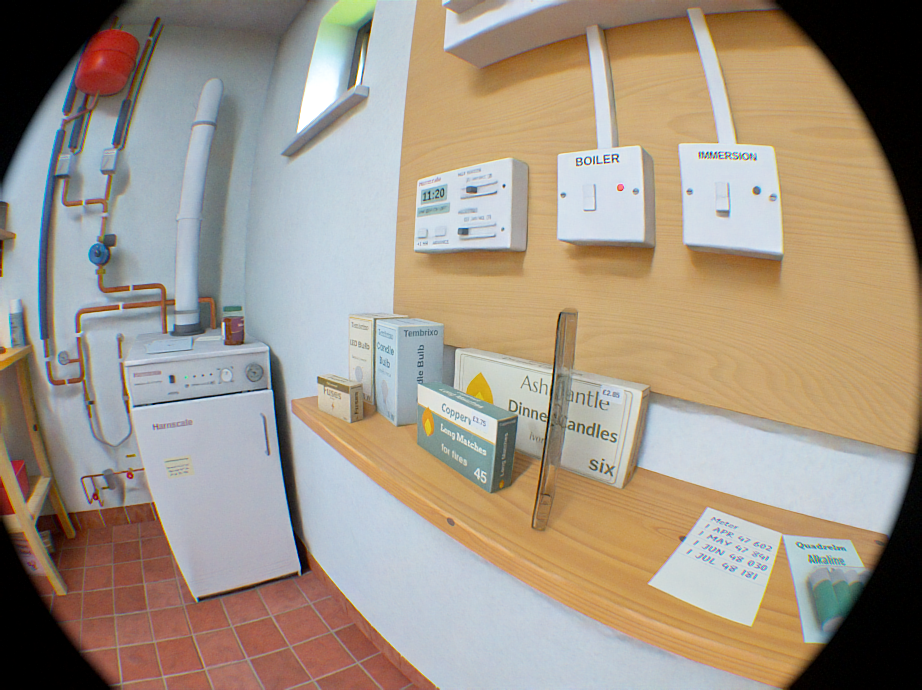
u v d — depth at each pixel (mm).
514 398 370
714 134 225
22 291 719
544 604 432
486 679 537
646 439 329
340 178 737
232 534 965
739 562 170
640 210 265
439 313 510
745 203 197
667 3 189
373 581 819
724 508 239
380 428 422
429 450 365
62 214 802
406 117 528
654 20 225
